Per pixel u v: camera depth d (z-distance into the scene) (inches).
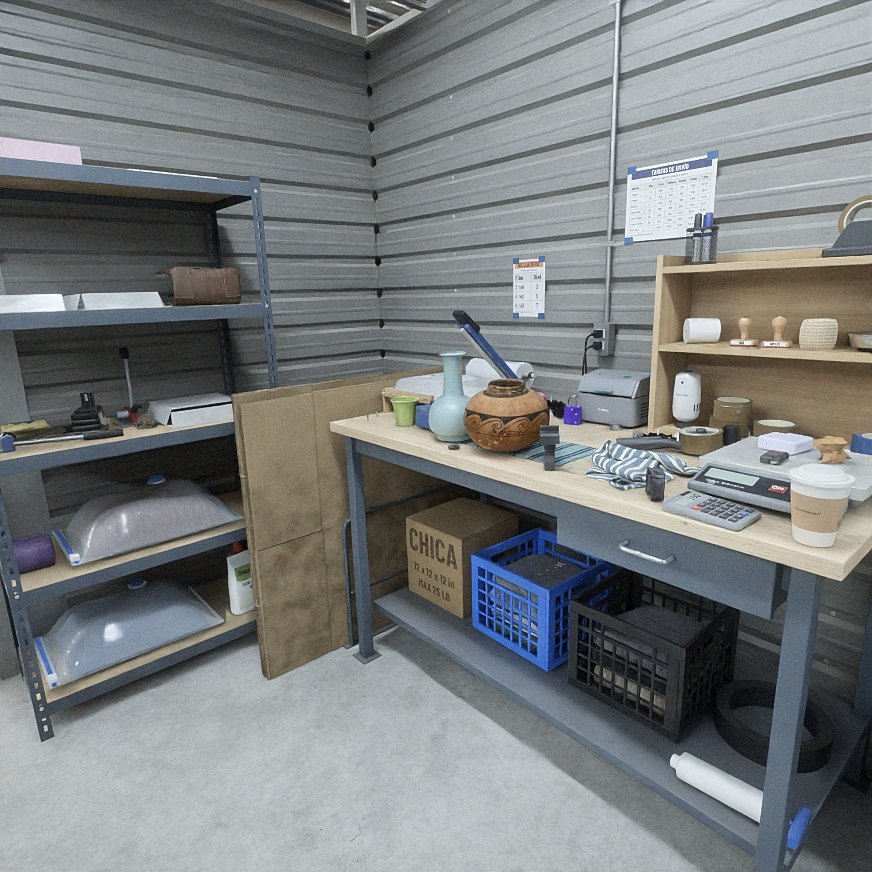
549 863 54.23
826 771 53.85
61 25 76.08
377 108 105.83
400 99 100.83
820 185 57.67
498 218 89.16
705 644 64.60
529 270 86.32
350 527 85.47
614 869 53.48
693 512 42.04
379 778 64.32
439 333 103.96
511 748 67.96
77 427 73.08
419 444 65.42
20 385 79.12
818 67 56.13
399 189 106.32
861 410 57.04
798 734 40.65
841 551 36.55
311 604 83.32
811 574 37.63
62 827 59.48
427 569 84.39
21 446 70.08
